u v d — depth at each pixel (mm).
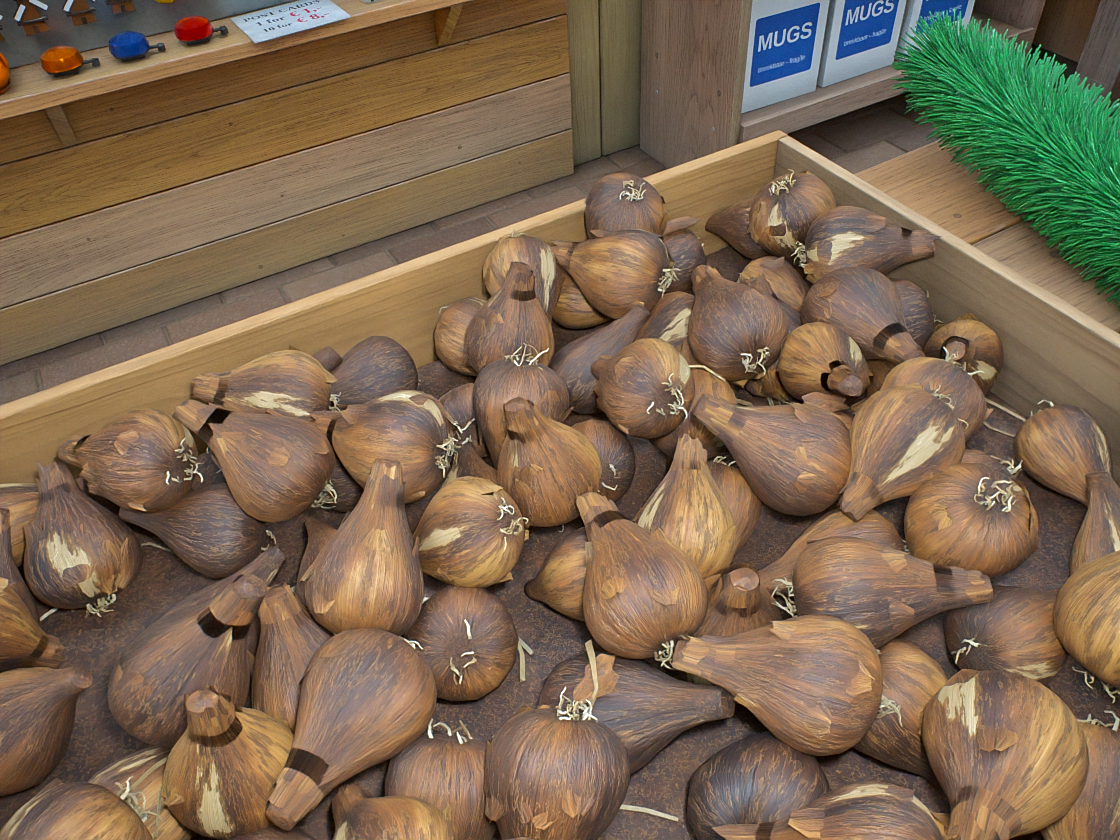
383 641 311
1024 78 572
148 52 1309
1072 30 1937
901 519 424
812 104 1702
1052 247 590
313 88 1511
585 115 1847
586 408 455
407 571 328
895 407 355
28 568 382
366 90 1559
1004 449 451
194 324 1587
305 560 375
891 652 323
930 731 291
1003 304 455
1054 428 402
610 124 1893
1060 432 400
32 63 1299
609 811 283
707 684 337
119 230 1491
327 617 323
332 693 298
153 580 417
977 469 349
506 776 278
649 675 321
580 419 478
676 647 311
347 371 451
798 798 285
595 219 482
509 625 347
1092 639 304
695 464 364
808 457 359
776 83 1703
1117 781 291
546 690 327
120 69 1271
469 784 297
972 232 606
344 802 292
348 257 1712
